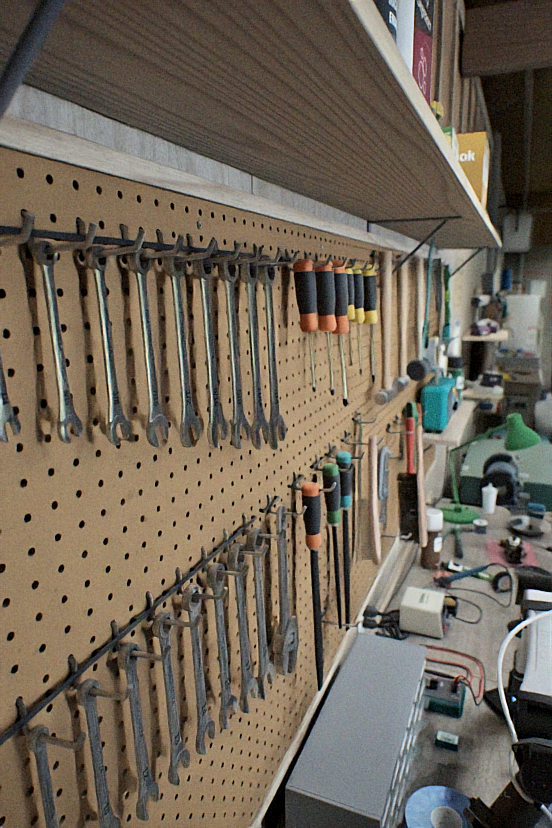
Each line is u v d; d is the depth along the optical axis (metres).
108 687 0.493
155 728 0.567
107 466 0.471
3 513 0.377
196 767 0.653
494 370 5.962
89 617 0.463
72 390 0.427
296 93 0.423
